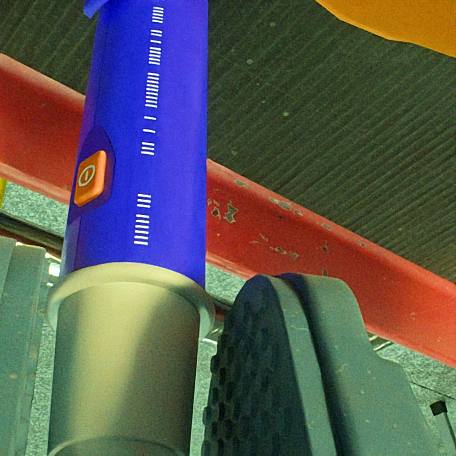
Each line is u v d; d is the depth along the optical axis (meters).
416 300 0.296
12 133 0.204
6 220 0.270
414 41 0.161
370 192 0.264
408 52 0.213
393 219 0.277
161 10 0.127
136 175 0.104
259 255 0.247
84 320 0.092
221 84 0.222
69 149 0.215
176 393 0.089
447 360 0.292
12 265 0.074
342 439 0.067
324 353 0.074
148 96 0.114
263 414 0.078
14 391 0.062
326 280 0.086
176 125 0.113
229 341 0.098
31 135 0.208
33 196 1.593
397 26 0.156
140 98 0.113
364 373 0.073
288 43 0.210
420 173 0.256
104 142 0.109
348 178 0.257
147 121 0.111
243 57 0.214
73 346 0.091
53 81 0.219
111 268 0.093
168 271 0.094
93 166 0.107
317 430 0.067
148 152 0.107
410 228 0.281
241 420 0.085
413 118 0.234
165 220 0.101
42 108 0.216
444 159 0.250
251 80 0.221
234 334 0.093
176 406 0.089
